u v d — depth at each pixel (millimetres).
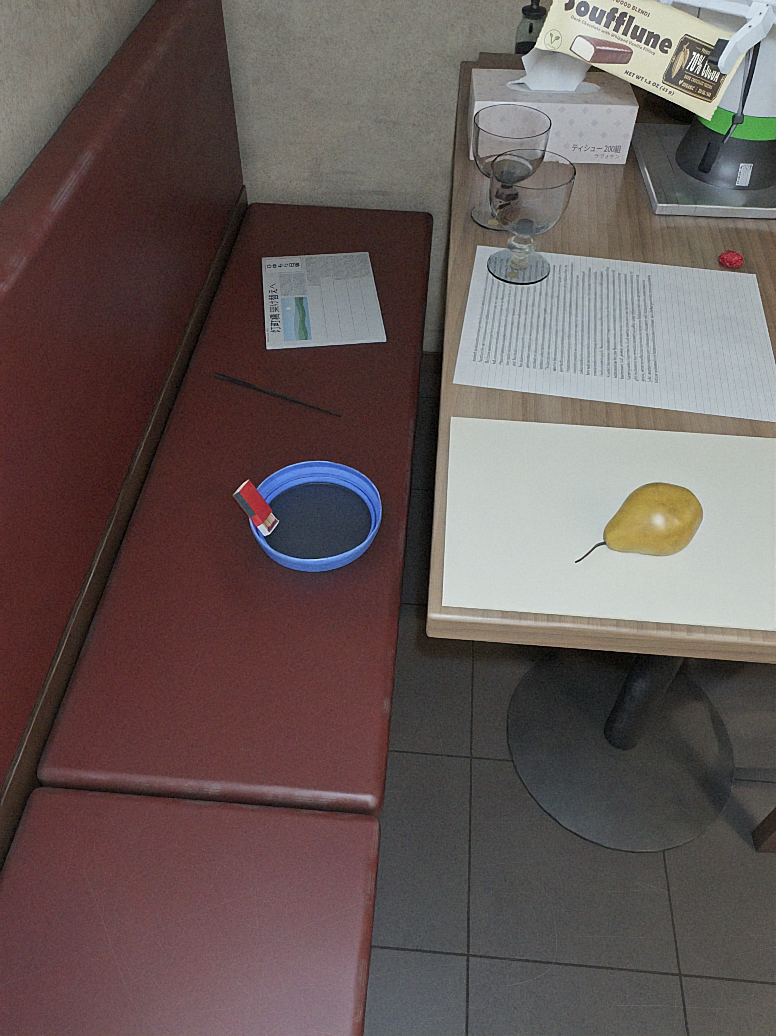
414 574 1624
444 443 833
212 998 763
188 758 915
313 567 1074
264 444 1242
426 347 1982
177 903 816
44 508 896
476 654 1507
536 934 1200
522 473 804
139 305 1138
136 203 1100
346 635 1023
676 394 888
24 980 770
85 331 968
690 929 1208
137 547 1109
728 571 729
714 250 1079
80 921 804
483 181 1189
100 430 1034
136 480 1176
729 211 1127
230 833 862
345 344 1404
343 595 1063
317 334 1409
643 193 1174
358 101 1563
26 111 956
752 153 1123
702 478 803
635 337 953
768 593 714
